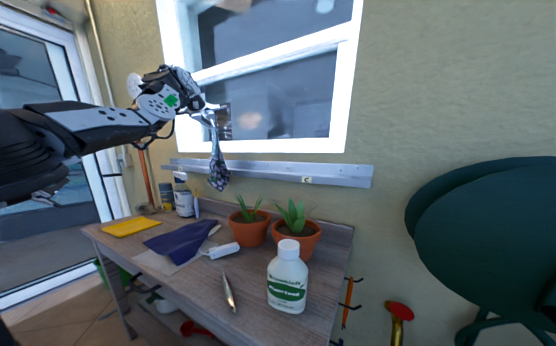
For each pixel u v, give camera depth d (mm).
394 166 443
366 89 431
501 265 268
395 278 511
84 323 905
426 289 478
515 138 336
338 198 534
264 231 527
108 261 693
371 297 562
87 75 1048
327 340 266
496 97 335
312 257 478
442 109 375
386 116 425
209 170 710
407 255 480
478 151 364
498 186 249
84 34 1013
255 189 686
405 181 440
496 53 322
